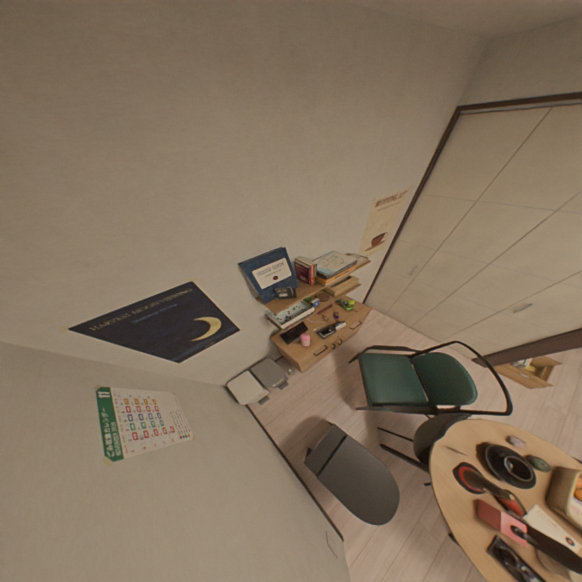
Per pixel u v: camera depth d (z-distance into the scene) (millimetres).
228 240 657
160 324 738
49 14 252
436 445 965
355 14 438
